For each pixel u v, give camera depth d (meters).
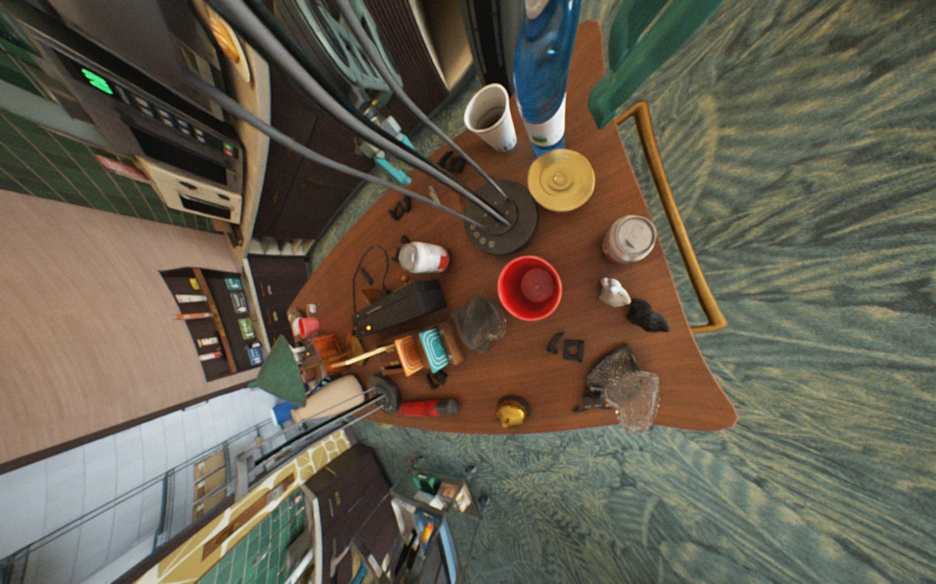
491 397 0.502
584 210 0.342
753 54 0.749
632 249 0.223
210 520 1.921
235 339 2.186
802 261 0.732
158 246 2.091
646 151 0.309
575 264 0.369
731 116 0.758
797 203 0.725
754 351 0.793
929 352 0.711
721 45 0.771
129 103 1.117
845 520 0.826
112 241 1.988
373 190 1.900
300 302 1.097
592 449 1.174
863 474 0.788
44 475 3.297
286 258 2.533
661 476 1.005
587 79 0.301
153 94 1.121
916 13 0.684
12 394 1.678
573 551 1.352
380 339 0.688
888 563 0.823
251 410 4.225
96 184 1.835
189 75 0.087
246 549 2.029
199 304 2.088
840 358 0.745
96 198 1.933
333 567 1.294
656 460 1.001
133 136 1.216
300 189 1.566
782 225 0.735
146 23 0.066
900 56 0.686
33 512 3.264
